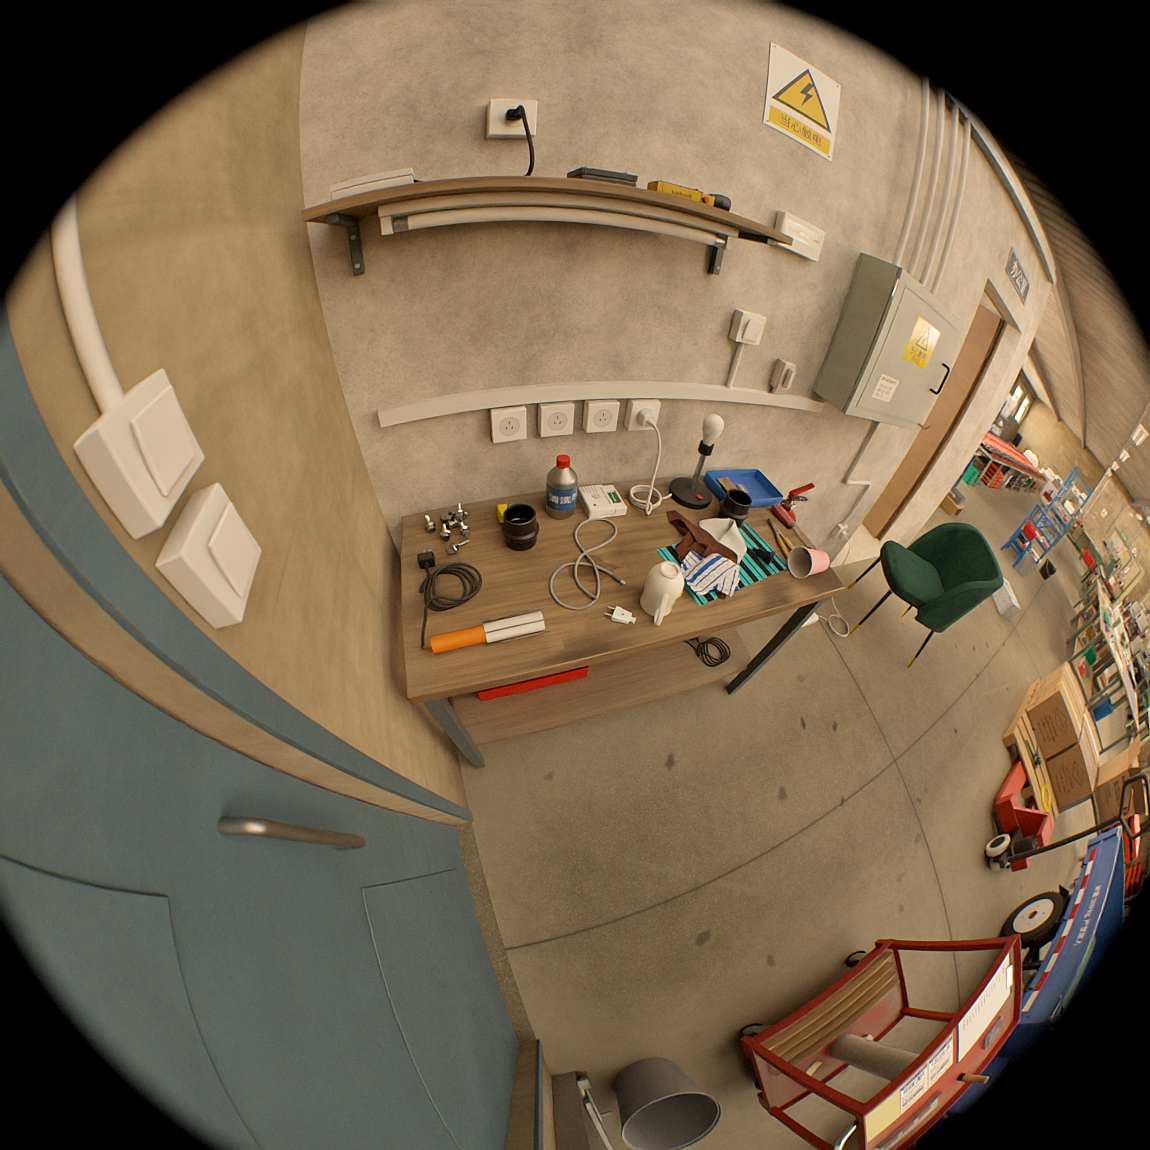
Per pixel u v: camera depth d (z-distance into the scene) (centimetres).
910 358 68.4
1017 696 151.8
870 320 62.4
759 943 94.5
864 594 199.0
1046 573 253.0
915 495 190.0
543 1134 26.9
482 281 55.5
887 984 58.8
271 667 31.5
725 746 143.3
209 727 24.2
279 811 31.8
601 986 88.3
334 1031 18.6
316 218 25.9
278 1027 12.7
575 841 120.8
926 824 113.1
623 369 80.3
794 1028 57.1
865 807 123.4
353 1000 25.4
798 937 93.6
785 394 93.8
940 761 131.9
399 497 92.6
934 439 158.4
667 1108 47.5
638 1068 62.5
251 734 27.2
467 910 93.6
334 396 59.3
